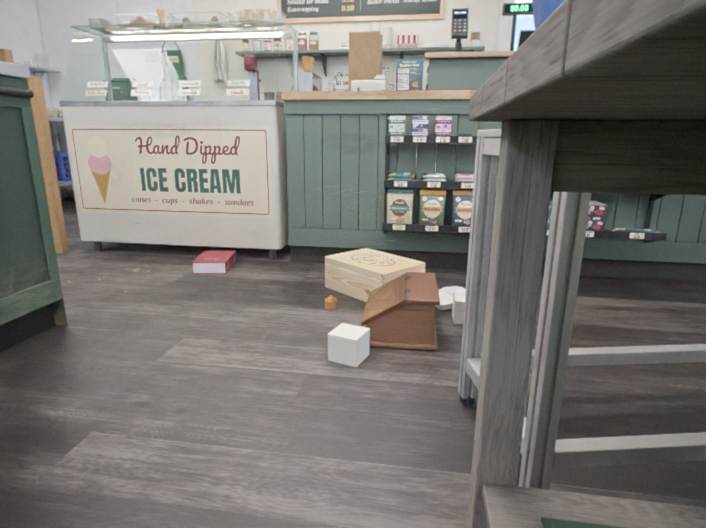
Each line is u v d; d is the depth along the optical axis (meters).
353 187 2.469
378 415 1.170
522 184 0.577
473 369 1.130
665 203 2.252
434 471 0.974
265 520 0.844
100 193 2.710
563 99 0.305
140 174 2.640
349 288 2.059
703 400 1.251
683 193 0.572
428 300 1.484
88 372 1.373
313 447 1.046
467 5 4.146
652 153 0.566
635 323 1.781
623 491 0.922
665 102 0.321
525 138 0.563
